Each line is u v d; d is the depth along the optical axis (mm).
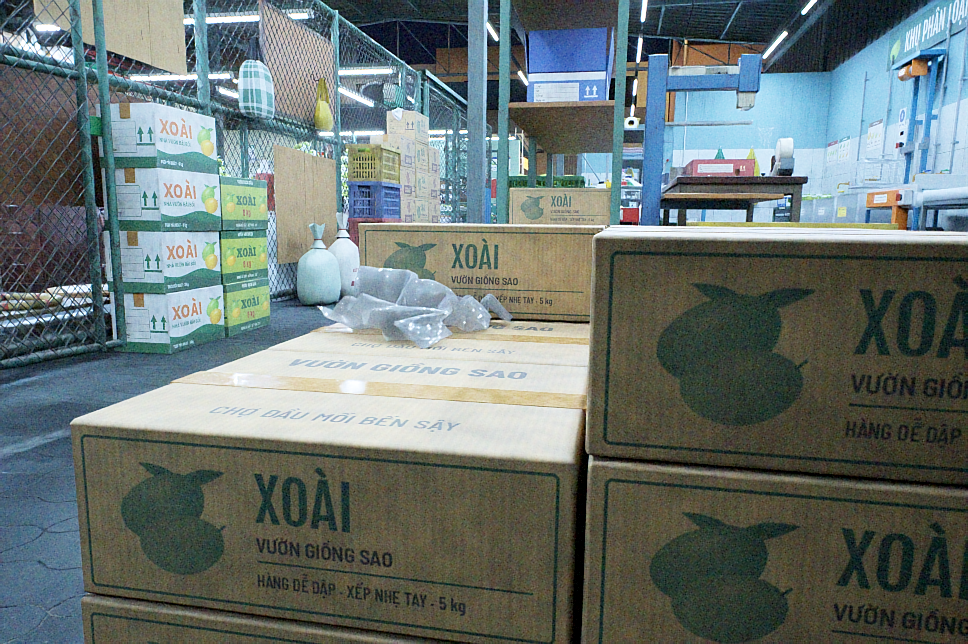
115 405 571
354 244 5016
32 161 2599
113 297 2887
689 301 425
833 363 412
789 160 2781
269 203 4692
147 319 2872
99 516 536
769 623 443
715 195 2305
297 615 514
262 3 4075
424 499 479
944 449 408
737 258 415
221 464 507
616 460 454
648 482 445
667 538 448
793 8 11614
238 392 617
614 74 3758
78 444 530
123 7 2943
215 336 3200
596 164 14350
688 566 448
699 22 12958
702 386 430
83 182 2573
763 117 9244
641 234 427
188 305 2982
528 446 479
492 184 14758
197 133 3000
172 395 604
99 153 2804
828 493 424
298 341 874
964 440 405
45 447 1712
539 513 463
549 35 2512
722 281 419
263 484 503
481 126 4127
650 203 2566
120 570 540
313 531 500
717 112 9348
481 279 1073
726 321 422
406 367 729
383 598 497
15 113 2519
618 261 430
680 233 480
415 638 501
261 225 3559
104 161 2648
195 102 3483
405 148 5867
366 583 498
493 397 608
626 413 444
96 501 535
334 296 4602
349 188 5353
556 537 463
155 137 2742
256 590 517
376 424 526
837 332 409
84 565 546
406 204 5949
